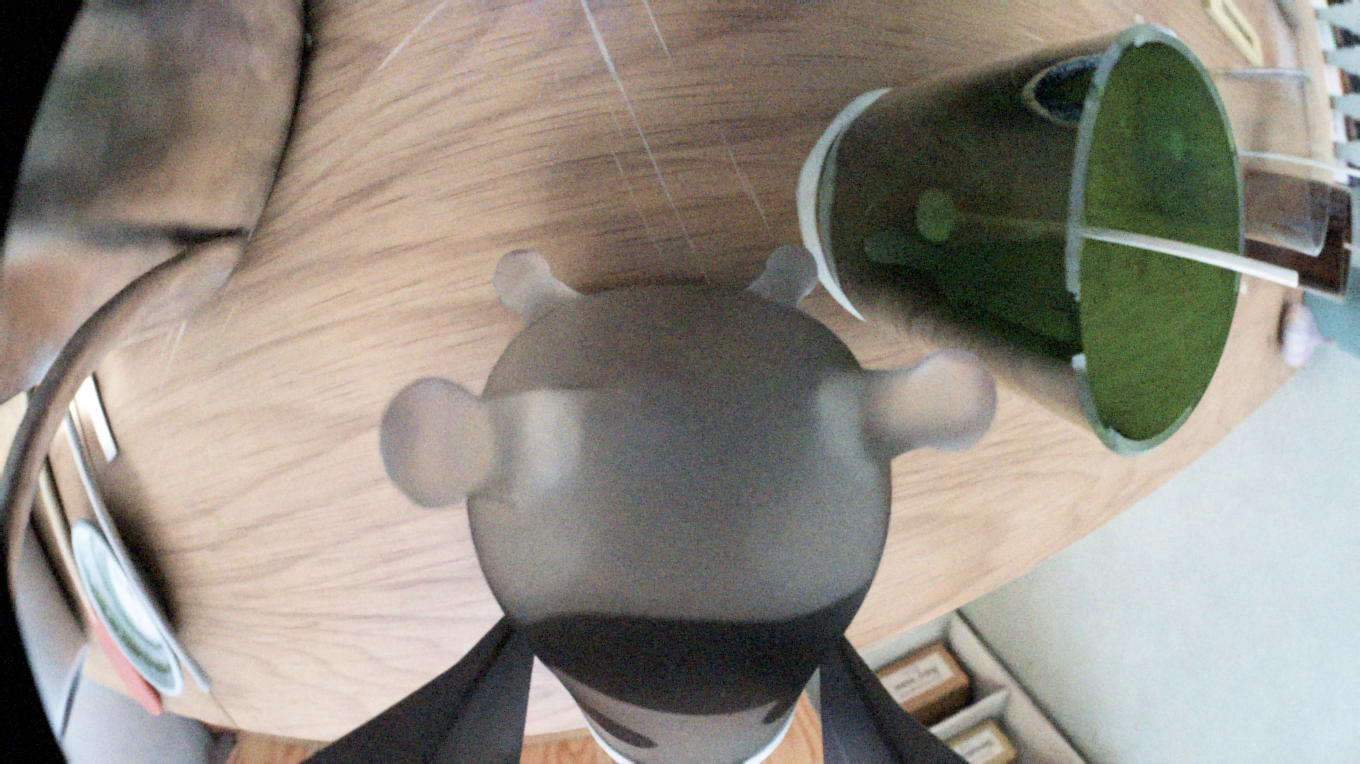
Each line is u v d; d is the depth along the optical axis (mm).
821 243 131
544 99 97
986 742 1118
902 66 120
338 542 110
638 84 103
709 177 116
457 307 106
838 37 113
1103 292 109
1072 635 965
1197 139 67
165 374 69
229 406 84
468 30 84
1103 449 207
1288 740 345
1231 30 151
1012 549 204
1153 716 692
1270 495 470
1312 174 257
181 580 83
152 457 70
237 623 99
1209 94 55
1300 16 164
